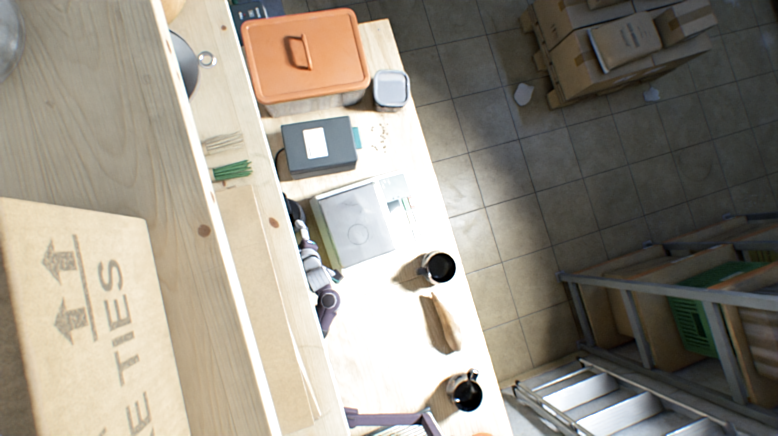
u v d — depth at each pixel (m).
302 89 0.943
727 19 2.487
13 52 0.238
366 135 1.110
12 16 0.239
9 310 0.132
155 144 0.247
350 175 1.093
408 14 2.128
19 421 0.129
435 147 2.090
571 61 1.950
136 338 0.199
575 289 2.043
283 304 0.557
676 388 1.554
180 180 0.247
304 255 0.728
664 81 2.368
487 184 2.121
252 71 0.925
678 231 2.296
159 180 0.245
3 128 0.233
